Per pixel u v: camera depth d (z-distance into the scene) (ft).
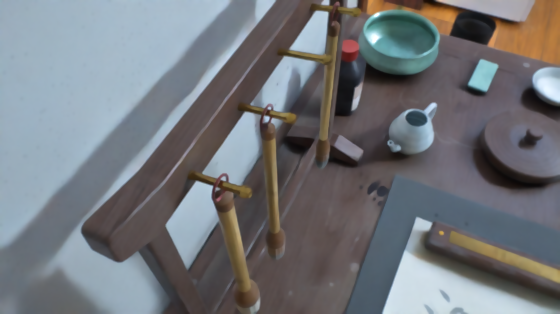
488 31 4.559
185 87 1.417
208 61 1.495
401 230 2.042
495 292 1.863
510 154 2.183
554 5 7.137
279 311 1.839
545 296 1.850
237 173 2.126
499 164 2.182
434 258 1.955
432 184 2.202
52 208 1.053
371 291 1.875
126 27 1.072
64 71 0.944
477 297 1.852
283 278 1.923
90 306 1.350
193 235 1.893
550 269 1.825
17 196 0.944
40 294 1.120
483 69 2.631
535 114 2.343
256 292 1.401
